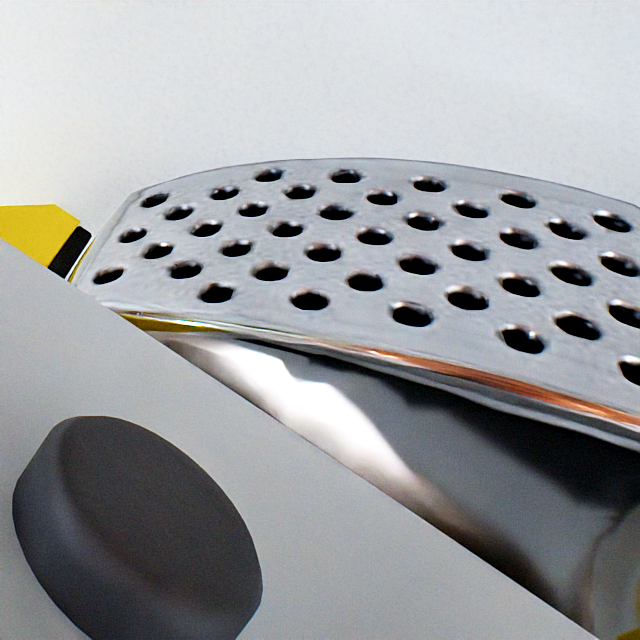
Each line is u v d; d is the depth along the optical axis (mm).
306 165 98
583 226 87
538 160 96
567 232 88
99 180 112
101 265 90
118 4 103
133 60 105
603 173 95
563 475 69
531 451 69
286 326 74
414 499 74
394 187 92
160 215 95
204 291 81
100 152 111
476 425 70
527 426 69
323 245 85
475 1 92
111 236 95
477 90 95
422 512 75
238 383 77
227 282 81
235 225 90
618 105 92
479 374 69
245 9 99
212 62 102
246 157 105
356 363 72
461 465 72
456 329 73
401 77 97
